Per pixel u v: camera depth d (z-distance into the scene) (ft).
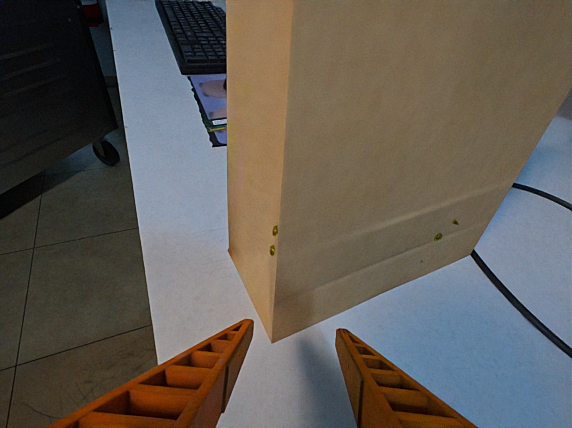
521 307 0.924
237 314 0.833
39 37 3.594
